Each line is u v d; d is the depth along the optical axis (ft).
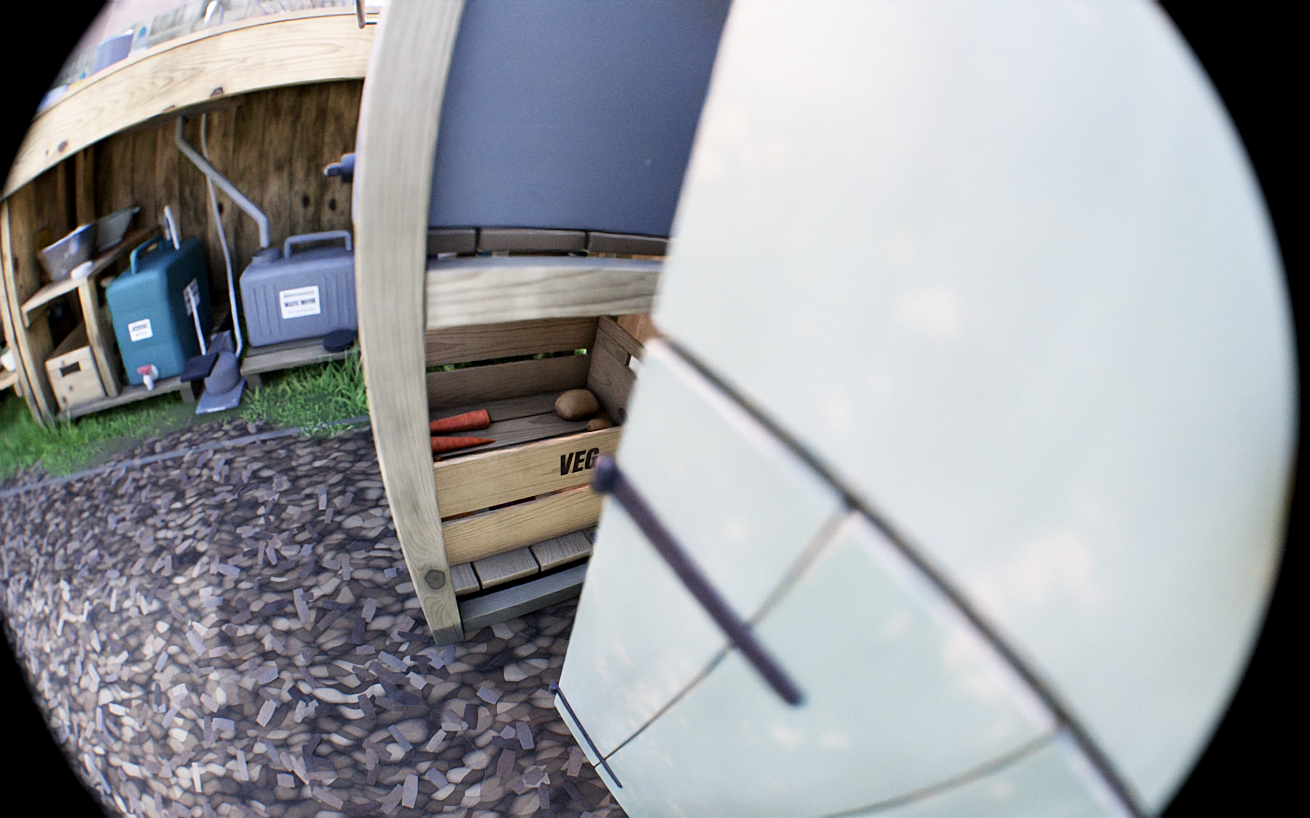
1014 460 0.200
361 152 0.550
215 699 0.878
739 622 0.446
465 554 1.763
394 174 0.610
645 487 0.576
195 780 0.481
